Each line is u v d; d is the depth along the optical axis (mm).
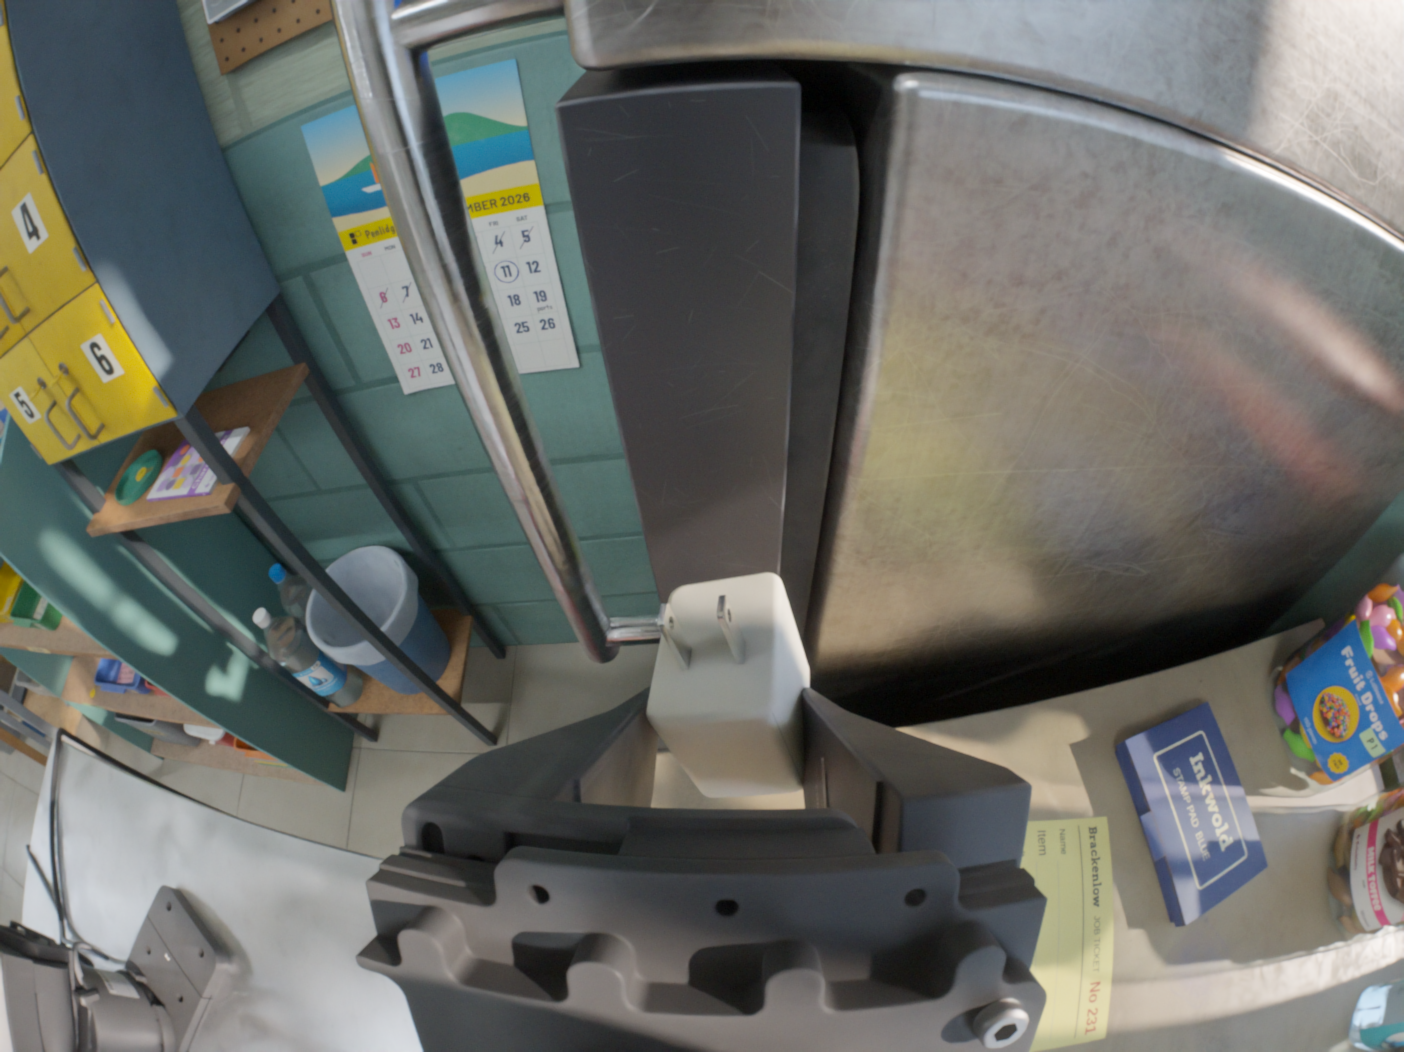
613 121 89
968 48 78
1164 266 113
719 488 173
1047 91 85
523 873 52
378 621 1069
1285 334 126
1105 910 215
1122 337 132
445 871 58
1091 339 133
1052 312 127
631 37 76
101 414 378
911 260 116
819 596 237
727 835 64
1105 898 220
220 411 592
